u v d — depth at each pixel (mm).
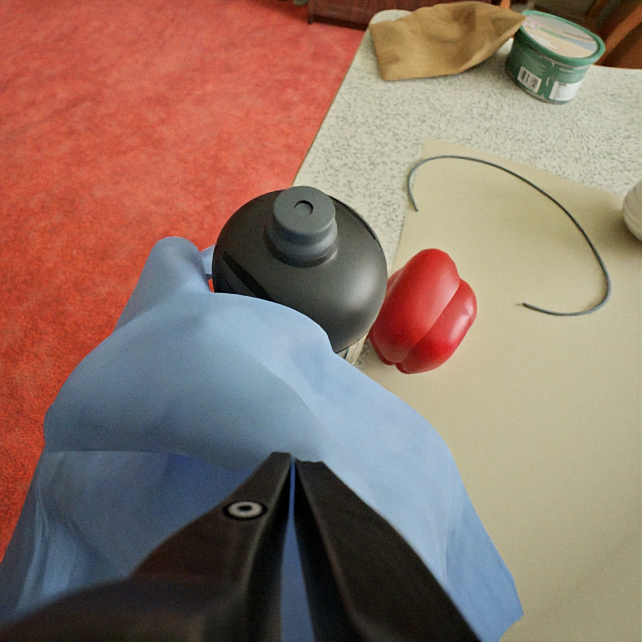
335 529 61
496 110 542
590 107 540
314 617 71
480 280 387
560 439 289
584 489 275
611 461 285
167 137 1648
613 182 448
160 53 2040
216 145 1603
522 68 554
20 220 1420
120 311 1187
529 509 267
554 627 248
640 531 271
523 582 252
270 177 1481
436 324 300
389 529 60
